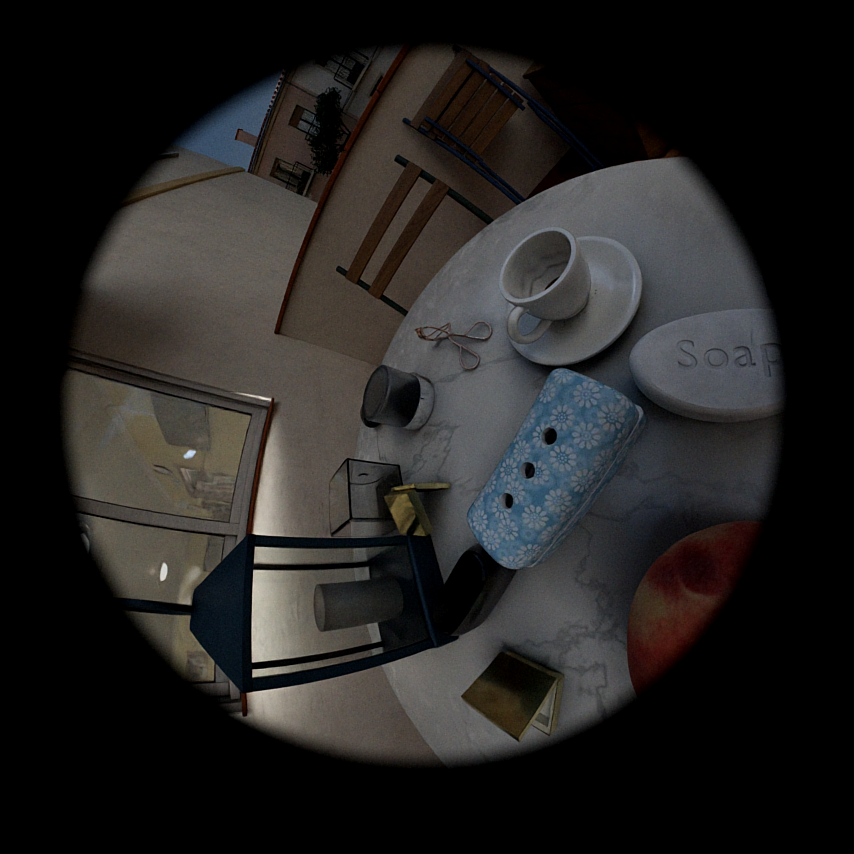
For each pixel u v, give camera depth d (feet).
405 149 2.949
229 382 3.860
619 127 1.882
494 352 0.782
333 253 4.130
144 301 3.408
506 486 0.443
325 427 4.611
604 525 0.406
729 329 0.241
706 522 0.266
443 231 4.155
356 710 2.080
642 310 0.425
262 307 5.354
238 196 7.971
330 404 5.001
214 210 6.405
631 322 0.443
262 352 4.664
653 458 0.365
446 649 0.607
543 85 2.076
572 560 0.434
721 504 0.255
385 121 2.577
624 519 0.379
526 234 0.762
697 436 0.310
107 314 2.793
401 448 1.117
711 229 0.302
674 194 0.361
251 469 3.461
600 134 2.257
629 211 0.458
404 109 2.474
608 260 0.468
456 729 0.464
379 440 1.326
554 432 0.538
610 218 0.503
